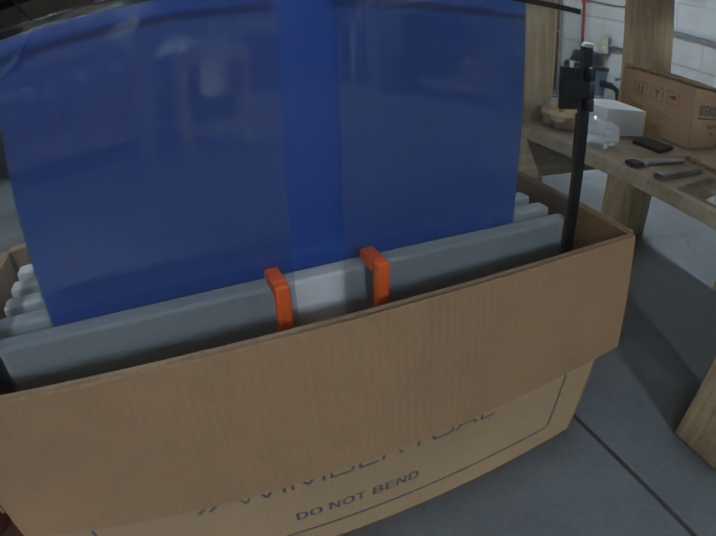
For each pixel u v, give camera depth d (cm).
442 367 31.8
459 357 32.2
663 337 65.0
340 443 30.2
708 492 38.6
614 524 38.3
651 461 44.7
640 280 80.3
